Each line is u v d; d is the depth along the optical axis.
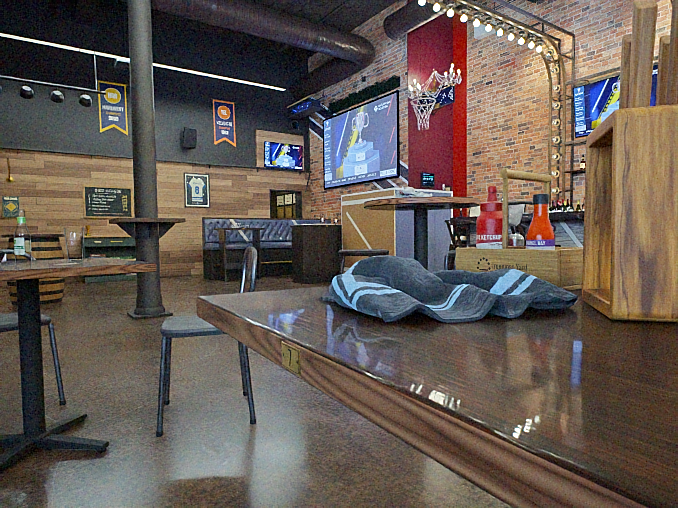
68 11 8.929
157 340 3.783
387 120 9.450
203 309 0.708
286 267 9.980
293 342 0.423
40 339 1.829
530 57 8.266
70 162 9.015
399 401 0.286
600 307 0.543
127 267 1.703
